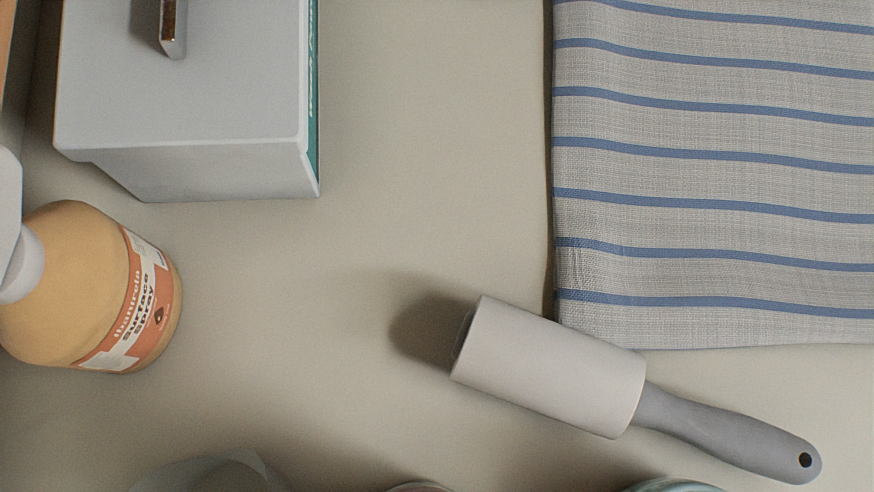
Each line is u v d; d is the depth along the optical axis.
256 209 0.520
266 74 0.400
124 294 0.401
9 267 0.316
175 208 0.518
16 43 0.506
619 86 0.535
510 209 0.525
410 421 0.499
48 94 0.529
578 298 0.501
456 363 0.462
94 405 0.494
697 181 0.527
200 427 0.494
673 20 0.548
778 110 0.538
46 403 0.493
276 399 0.498
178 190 0.491
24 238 0.319
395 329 0.509
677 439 0.502
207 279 0.511
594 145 0.526
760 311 0.499
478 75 0.541
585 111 0.528
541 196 0.528
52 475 0.485
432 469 0.494
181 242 0.514
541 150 0.533
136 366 0.479
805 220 0.525
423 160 0.529
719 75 0.541
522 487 0.494
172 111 0.395
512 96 0.540
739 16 0.550
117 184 0.520
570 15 0.540
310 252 0.516
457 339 0.471
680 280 0.510
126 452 0.489
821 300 0.502
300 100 0.398
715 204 0.525
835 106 0.540
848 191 0.528
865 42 0.548
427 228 0.521
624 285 0.508
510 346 0.458
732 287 0.505
